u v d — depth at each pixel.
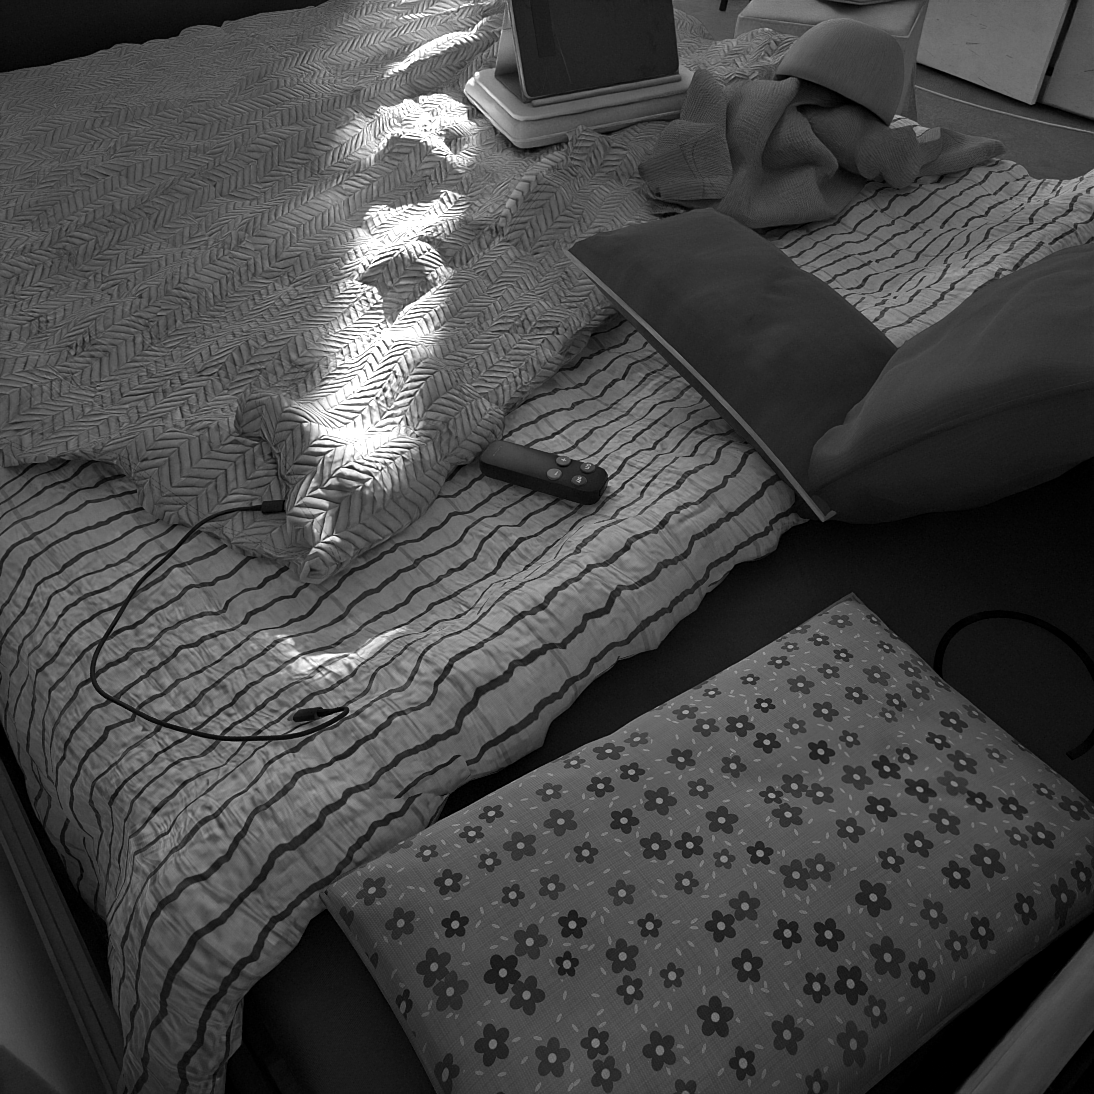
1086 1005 0.446
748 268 0.909
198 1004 0.562
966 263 1.091
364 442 0.849
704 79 1.268
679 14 1.679
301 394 0.947
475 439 0.883
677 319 0.884
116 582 0.790
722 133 1.183
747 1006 0.493
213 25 1.890
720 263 0.913
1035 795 0.594
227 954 0.561
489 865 0.551
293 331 0.997
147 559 0.809
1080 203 1.145
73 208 1.199
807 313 0.859
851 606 0.735
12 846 0.966
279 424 0.838
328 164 1.295
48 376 0.939
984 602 0.815
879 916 0.522
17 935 0.796
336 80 1.525
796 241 1.207
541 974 0.511
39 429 0.892
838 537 0.871
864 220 1.249
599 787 0.584
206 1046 0.568
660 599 0.744
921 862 0.544
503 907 0.535
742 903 0.525
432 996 0.519
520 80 1.359
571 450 0.923
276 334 0.988
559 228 1.141
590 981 0.508
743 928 0.516
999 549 0.860
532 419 0.940
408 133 1.287
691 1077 0.475
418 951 0.532
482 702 0.662
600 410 0.972
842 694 0.637
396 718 0.652
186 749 0.676
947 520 0.887
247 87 1.462
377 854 0.611
